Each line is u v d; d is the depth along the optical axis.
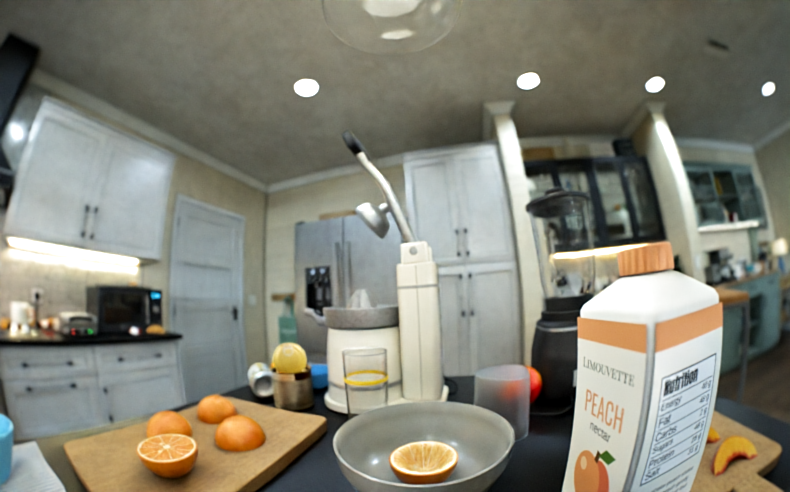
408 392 0.487
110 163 1.202
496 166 1.970
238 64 1.372
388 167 2.913
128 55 0.962
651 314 0.085
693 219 1.326
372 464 0.276
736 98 0.865
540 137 2.382
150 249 1.536
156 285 1.828
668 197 1.556
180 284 2.076
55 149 0.791
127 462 0.176
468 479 0.165
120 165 1.280
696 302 0.078
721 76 0.787
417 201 2.134
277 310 3.109
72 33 0.565
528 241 1.791
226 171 2.688
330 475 0.272
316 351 2.060
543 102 1.849
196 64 1.264
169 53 1.096
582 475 0.111
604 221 1.888
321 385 0.611
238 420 0.307
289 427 0.367
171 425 0.265
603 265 2.112
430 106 2.021
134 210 1.412
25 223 0.645
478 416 0.301
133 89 1.251
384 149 2.705
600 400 0.114
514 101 1.872
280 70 1.507
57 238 0.856
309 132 2.297
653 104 1.470
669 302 0.083
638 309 0.093
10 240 0.603
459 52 1.433
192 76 1.354
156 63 1.128
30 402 0.438
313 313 0.599
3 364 0.351
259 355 2.955
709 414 0.064
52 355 0.636
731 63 0.607
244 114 1.899
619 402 0.096
